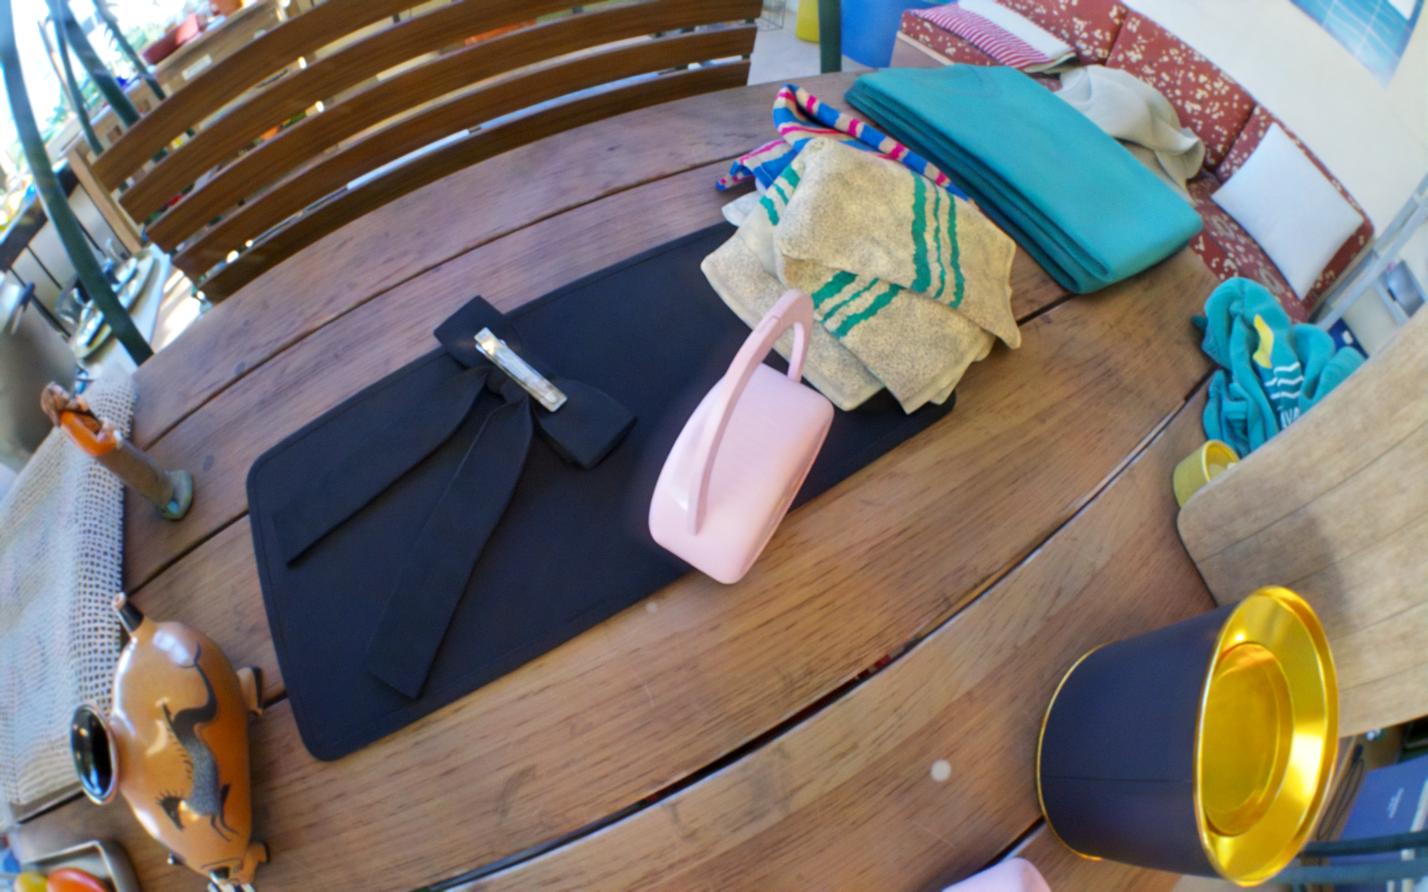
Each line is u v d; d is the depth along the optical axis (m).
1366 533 0.144
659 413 0.307
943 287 0.303
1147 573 0.275
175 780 0.130
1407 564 0.116
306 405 0.305
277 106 0.434
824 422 0.210
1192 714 0.136
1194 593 0.269
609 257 0.365
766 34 2.186
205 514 0.265
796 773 0.229
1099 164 0.427
